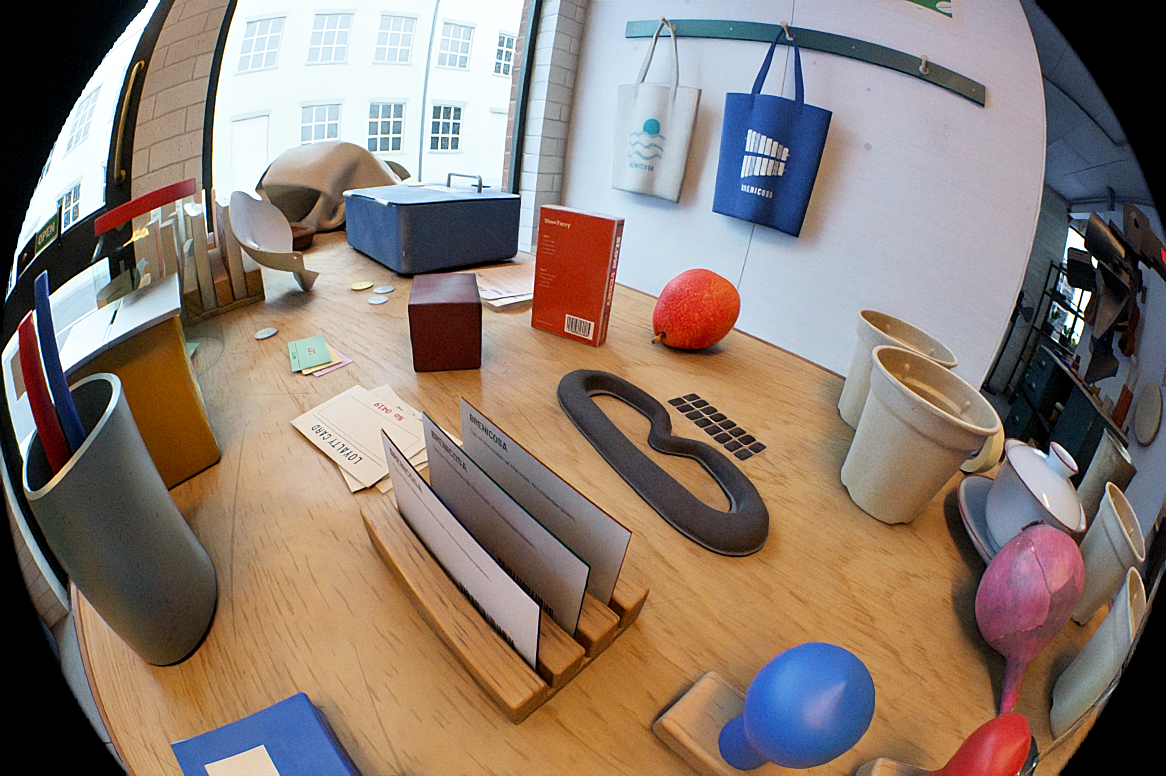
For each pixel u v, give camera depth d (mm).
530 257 585
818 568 178
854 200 957
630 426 262
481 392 272
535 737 107
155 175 481
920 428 169
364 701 104
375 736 94
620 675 130
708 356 369
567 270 329
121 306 123
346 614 130
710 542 183
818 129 887
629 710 119
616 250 311
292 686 98
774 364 377
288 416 220
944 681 116
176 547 92
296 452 196
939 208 796
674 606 157
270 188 542
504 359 314
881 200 904
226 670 91
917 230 866
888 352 222
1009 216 646
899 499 194
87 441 51
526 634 103
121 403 72
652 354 355
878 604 159
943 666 123
